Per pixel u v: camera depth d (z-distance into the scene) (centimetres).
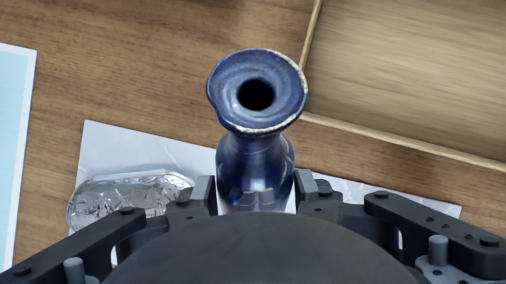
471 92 49.0
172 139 54.6
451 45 48.6
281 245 8.0
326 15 49.9
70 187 57.3
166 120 54.4
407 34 49.0
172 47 53.0
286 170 19.9
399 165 51.6
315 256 7.7
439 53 48.9
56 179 57.4
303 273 7.1
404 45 49.3
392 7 48.8
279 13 50.9
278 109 16.0
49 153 57.0
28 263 14.1
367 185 52.1
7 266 60.0
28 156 57.5
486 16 47.7
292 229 8.7
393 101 50.3
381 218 16.9
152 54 53.5
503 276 13.0
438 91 49.5
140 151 55.1
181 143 54.2
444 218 15.4
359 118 51.0
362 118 51.0
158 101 54.2
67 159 56.8
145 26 53.1
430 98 49.7
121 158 55.5
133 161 55.4
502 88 48.6
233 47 52.1
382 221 17.3
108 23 53.6
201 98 53.4
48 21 54.5
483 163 45.9
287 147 20.1
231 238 8.3
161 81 53.8
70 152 56.6
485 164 45.8
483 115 49.2
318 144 52.4
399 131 50.6
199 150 54.1
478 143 49.7
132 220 17.1
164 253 8.5
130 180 53.4
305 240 8.3
